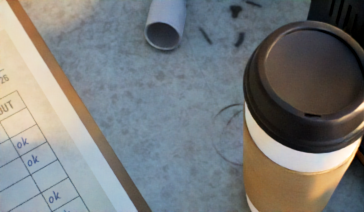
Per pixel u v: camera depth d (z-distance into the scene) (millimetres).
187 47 592
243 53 593
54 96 560
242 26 603
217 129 563
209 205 537
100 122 559
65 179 533
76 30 591
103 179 535
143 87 574
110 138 554
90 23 595
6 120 549
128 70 579
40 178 532
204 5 609
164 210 533
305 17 611
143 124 561
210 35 598
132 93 571
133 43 590
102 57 582
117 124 559
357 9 517
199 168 549
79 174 535
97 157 542
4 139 543
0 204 522
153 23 590
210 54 590
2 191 526
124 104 567
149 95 571
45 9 597
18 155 538
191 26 600
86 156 542
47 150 541
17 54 573
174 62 585
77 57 581
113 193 531
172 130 560
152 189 539
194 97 573
